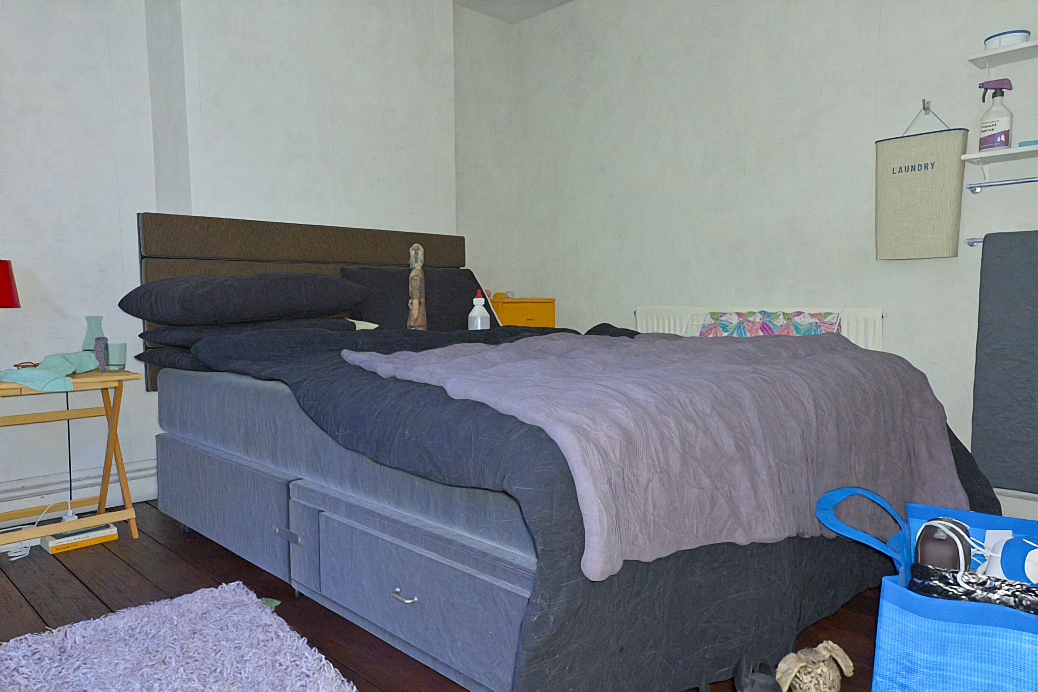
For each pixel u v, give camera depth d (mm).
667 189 3683
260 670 1581
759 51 3303
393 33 3378
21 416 2574
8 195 2704
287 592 2099
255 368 1960
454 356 1870
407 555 1553
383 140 3366
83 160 2862
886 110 2942
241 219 2848
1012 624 1269
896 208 2826
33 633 1876
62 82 2805
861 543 1970
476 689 1413
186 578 2215
